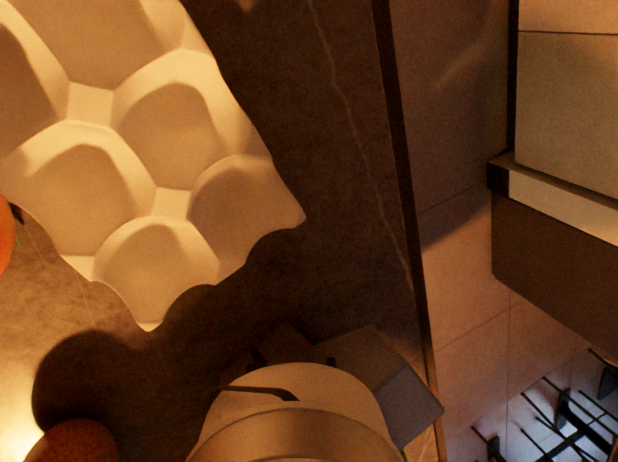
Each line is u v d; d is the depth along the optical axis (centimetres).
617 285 133.4
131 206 20.4
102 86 16.5
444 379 216.8
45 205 19.3
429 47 129.4
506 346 227.7
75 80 16.0
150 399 28.9
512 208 161.7
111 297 24.5
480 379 232.0
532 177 145.1
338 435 11.6
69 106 16.3
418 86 133.9
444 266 177.5
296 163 25.6
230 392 16.8
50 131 17.5
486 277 193.0
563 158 132.3
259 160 21.7
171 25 17.3
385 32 24.8
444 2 124.9
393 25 121.6
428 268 173.9
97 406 27.4
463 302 194.2
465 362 217.9
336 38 23.2
